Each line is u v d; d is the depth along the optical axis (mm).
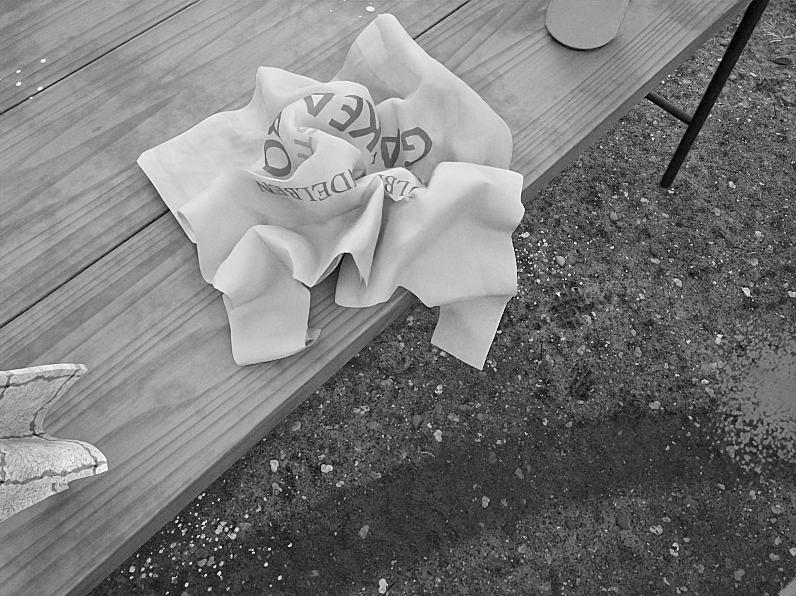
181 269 425
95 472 325
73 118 488
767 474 1102
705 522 1065
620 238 1330
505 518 1068
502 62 516
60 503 354
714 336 1225
